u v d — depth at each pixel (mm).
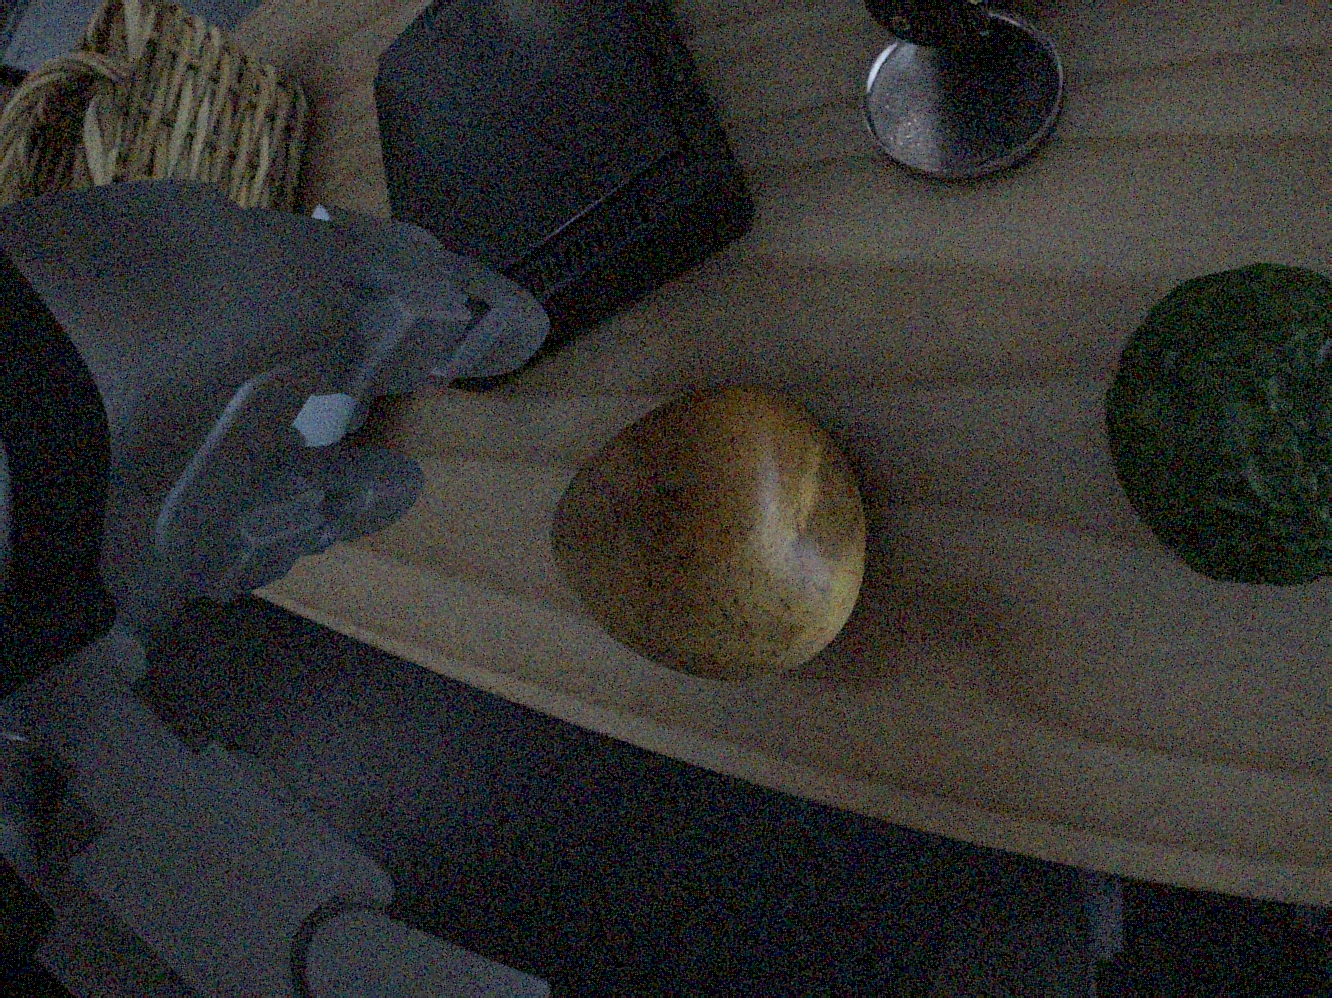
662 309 245
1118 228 169
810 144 217
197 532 89
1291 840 137
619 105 214
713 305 234
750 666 177
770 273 223
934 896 936
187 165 324
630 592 176
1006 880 466
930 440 195
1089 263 173
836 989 1003
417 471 199
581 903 1283
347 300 106
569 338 263
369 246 119
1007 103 181
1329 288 108
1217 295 116
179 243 73
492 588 284
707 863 1140
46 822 62
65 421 51
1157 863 155
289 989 52
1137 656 163
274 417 87
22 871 57
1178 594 159
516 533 278
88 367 57
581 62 224
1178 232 160
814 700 210
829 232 213
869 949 981
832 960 1011
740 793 1114
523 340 173
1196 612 156
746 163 229
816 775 209
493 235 242
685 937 1156
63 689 57
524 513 276
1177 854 153
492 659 283
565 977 1302
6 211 57
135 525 67
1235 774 147
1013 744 179
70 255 60
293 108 383
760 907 1083
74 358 53
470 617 291
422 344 129
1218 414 109
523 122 237
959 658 188
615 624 186
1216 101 153
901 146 195
